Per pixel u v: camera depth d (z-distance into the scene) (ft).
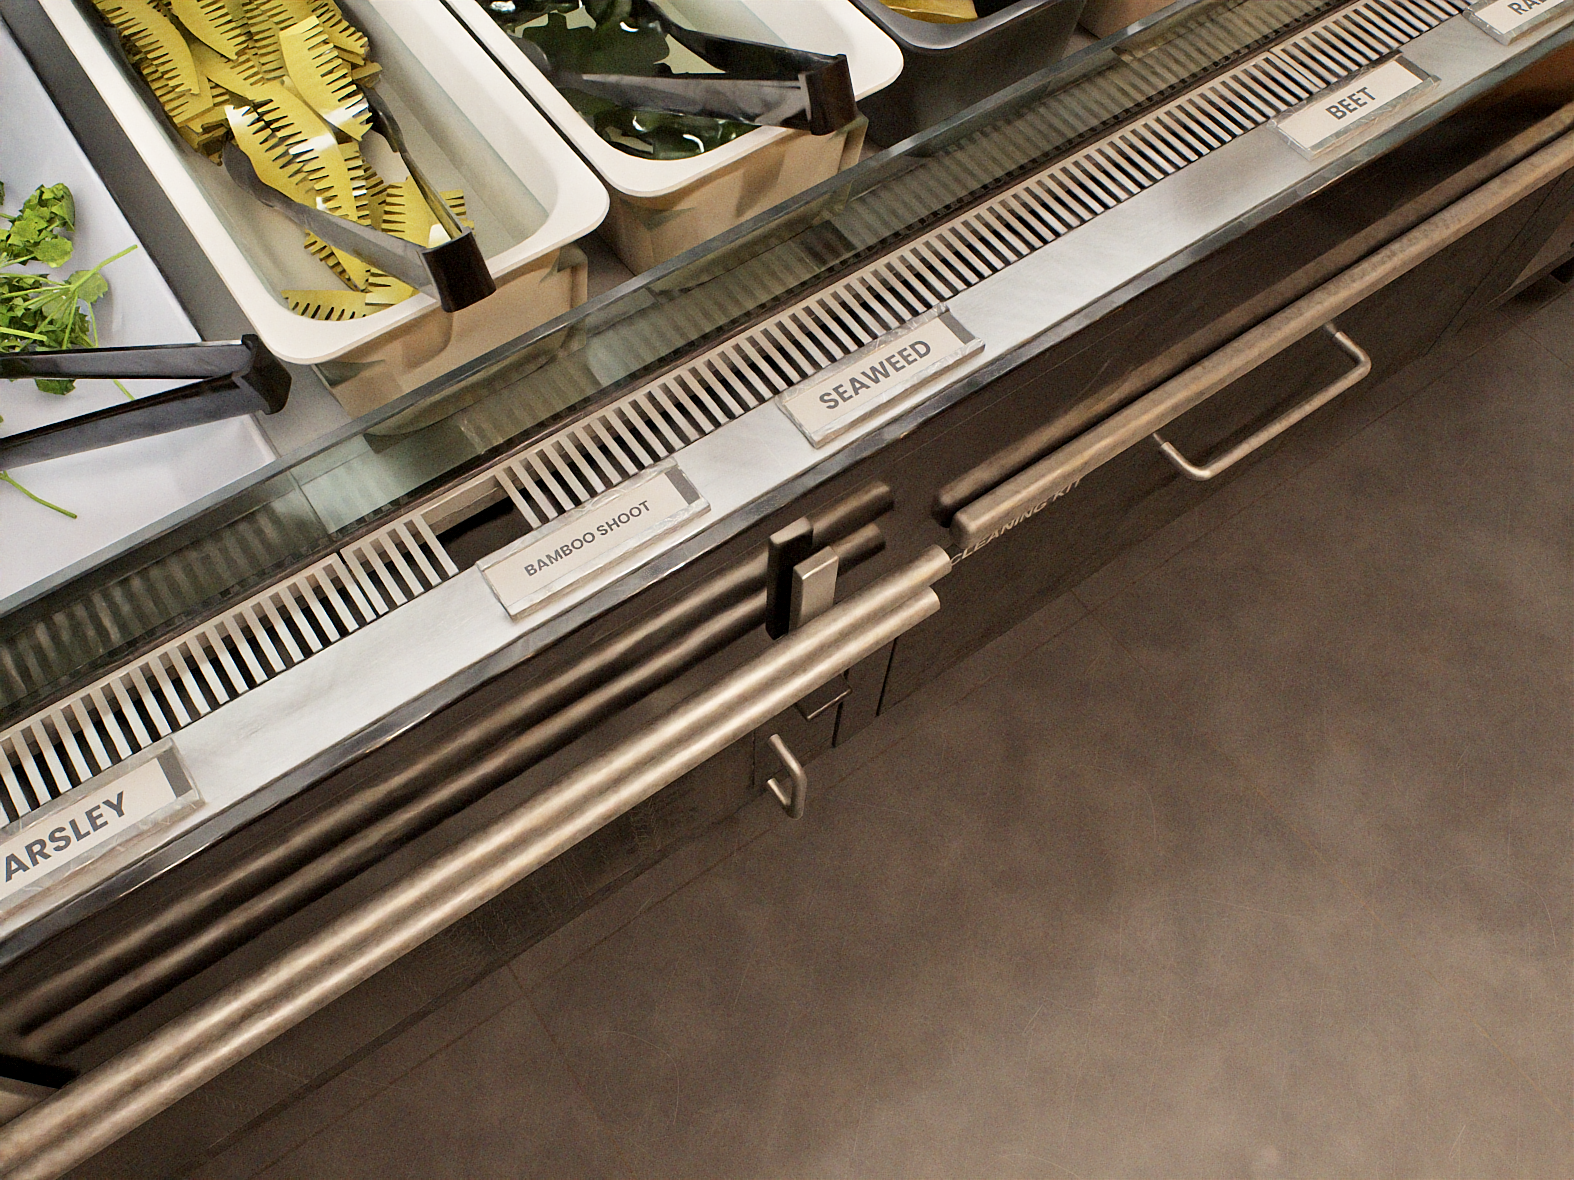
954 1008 3.129
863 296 2.059
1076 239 2.102
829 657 2.286
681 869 3.297
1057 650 3.603
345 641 1.742
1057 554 3.027
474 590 1.780
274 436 1.956
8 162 2.194
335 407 1.983
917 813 3.370
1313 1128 2.998
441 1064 3.065
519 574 1.777
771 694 2.251
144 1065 1.810
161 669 1.735
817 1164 2.959
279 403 1.720
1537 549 3.766
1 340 1.874
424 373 1.825
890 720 3.499
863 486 2.011
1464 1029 3.106
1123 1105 3.022
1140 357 2.314
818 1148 2.976
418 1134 2.989
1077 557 3.159
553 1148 2.975
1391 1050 3.082
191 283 2.106
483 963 2.797
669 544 1.817
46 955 1.566
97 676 1.723
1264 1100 3.027
